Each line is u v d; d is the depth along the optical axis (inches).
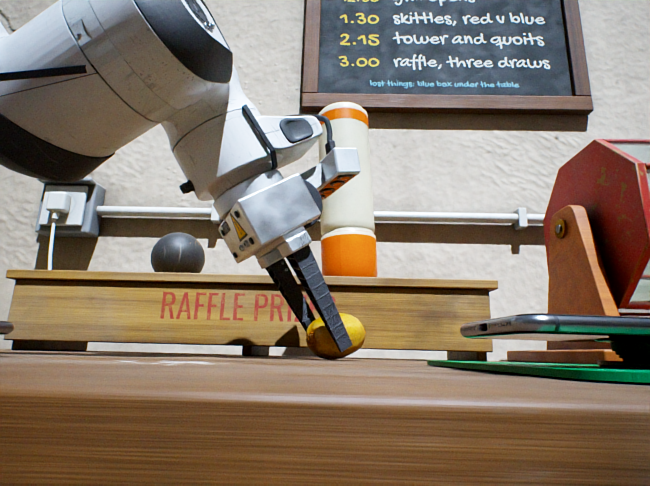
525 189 35.19
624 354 6.97
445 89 37.06
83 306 20.95
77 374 3.98
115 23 10.17
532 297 33.00
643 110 36.78
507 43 38.10
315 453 2.74
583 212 23.17
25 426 2.81
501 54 37.83
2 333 8.86
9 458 2.76
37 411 2.83
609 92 37.27
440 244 34.16
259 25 39.59
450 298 20.75
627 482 2.67
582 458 2.71
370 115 37.11
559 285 24.52
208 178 14.05
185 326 20.63
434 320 20.50
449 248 34.07
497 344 32.18
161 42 10.44
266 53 38.83
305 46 37.96
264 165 14.86
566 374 5.25
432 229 34.48
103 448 2.77
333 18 39.06
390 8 39.23
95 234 34.24
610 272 21.95
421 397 2.85
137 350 32.51
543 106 36.08
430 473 2.70
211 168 13.93
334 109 25.80
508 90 36.93
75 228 33.31
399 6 39.27
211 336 20.49
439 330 20.38
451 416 2.78
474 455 2.72
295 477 2.71
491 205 34.90
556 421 2.76
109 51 10.35
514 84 37.07
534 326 5.94
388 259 33.93
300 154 17.07
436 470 2.70
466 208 34.87
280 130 15.06
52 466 2.75
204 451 2.75
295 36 39.23
